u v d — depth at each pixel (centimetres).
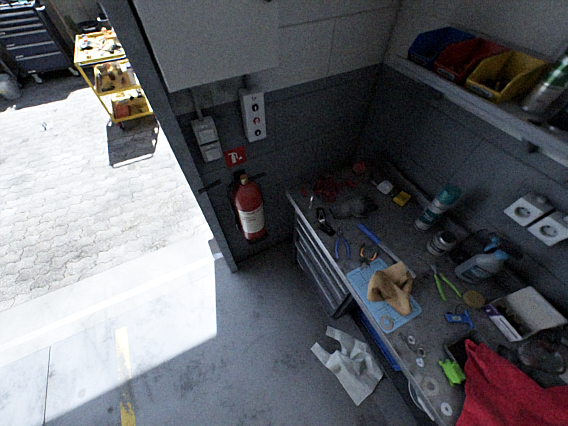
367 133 132.4
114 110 298.9
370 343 139.1
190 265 187.6
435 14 81.1
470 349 76.0
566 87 56.1
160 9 52.1
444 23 79.7
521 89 64.3
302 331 158.6
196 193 106.0
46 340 157.4
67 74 389.9
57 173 251.7
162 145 277.2
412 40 91.3
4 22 307.1
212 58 63.7
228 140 100.6
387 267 94.6
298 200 115.9
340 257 97.7
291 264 187.1
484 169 85.0
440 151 97.5
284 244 197.7
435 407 69.2
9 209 223.4
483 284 90.4
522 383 67.9
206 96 83.1
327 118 117.1
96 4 366.1
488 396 69.1
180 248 196.7
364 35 93.1
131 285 178.7
